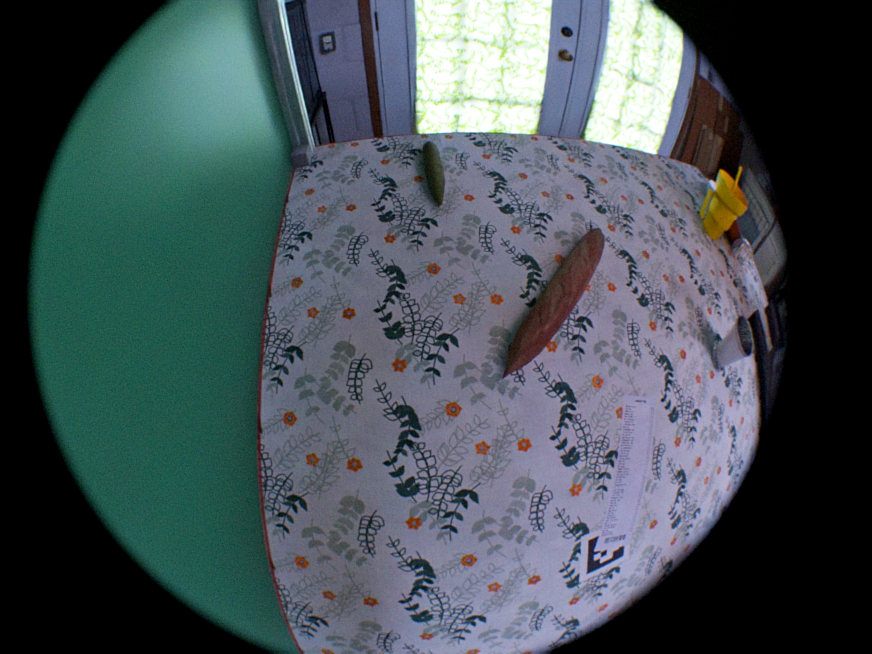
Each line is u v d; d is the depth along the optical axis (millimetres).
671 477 303
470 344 446
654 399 377
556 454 360
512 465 359
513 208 571
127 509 107
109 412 136
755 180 790
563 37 972
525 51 1078
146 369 197
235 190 392
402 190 601
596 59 1029
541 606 232
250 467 343
